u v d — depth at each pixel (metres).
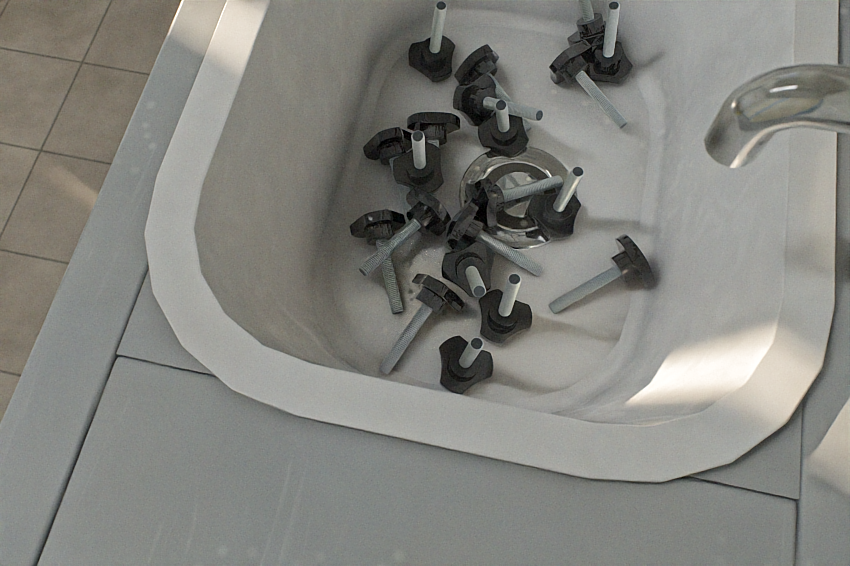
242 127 0.416
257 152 0.433
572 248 0.528
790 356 0.348
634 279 0.519
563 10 0.589
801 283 0.362
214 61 0.413
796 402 0.340
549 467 0.330
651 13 0.561
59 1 1.527
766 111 0.262
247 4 0.428
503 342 0.493
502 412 0.339
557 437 0.335
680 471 0.329
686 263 0.467
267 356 0.350
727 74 0.484
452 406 0.340
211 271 0.378
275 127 0.450
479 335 0.505
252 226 0.435
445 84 0.581
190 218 0.377
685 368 0.411
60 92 1.444
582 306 0.512
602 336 0.504
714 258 0.434
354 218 0.538
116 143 1.400
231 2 0.428
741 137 0.276
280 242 0.469
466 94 0.542
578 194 0.544
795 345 0.350
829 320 0.355
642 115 0.569
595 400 0.472
